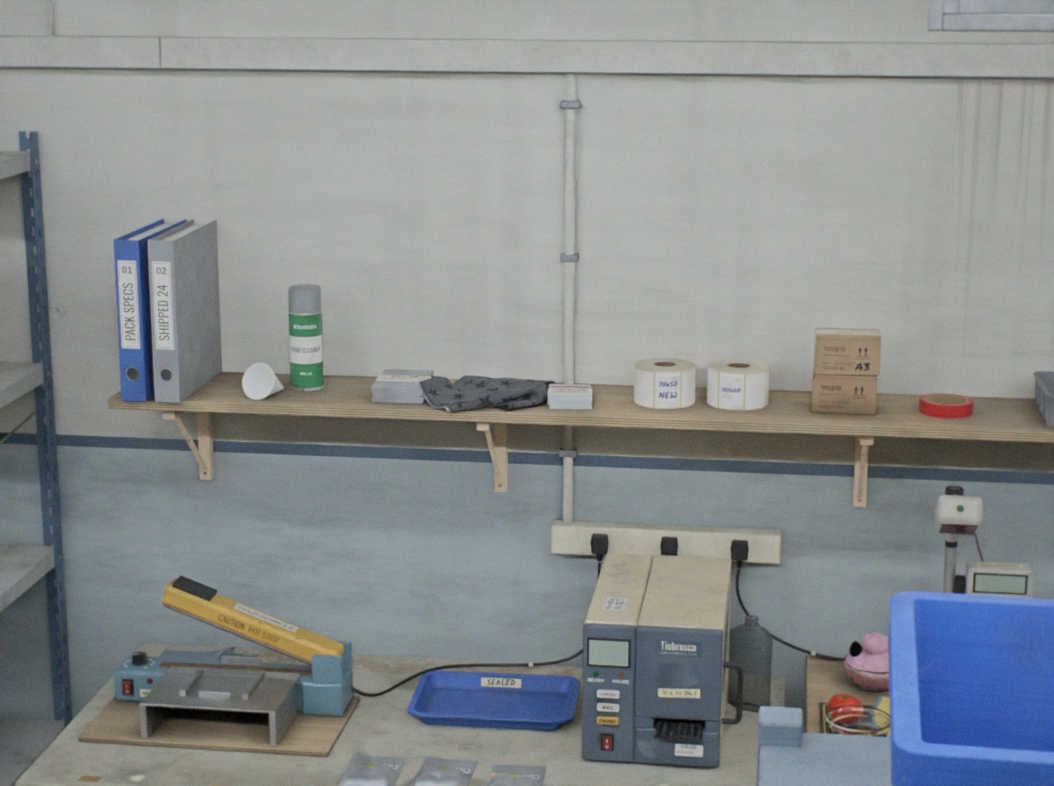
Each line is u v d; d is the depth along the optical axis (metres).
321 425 3.960
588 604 3.968
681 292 3.785
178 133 3.856
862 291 3.733
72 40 3.802
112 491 4.062
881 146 3.662
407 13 3.733
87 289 3.963
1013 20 3.621
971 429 3.496
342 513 3.999
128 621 4.129
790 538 3.872
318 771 3.481
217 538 4.053
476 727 3.674
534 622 3.994
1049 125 3.608
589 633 3.449
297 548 4.032
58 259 3.957
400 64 3.718
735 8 3.641
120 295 3.658
